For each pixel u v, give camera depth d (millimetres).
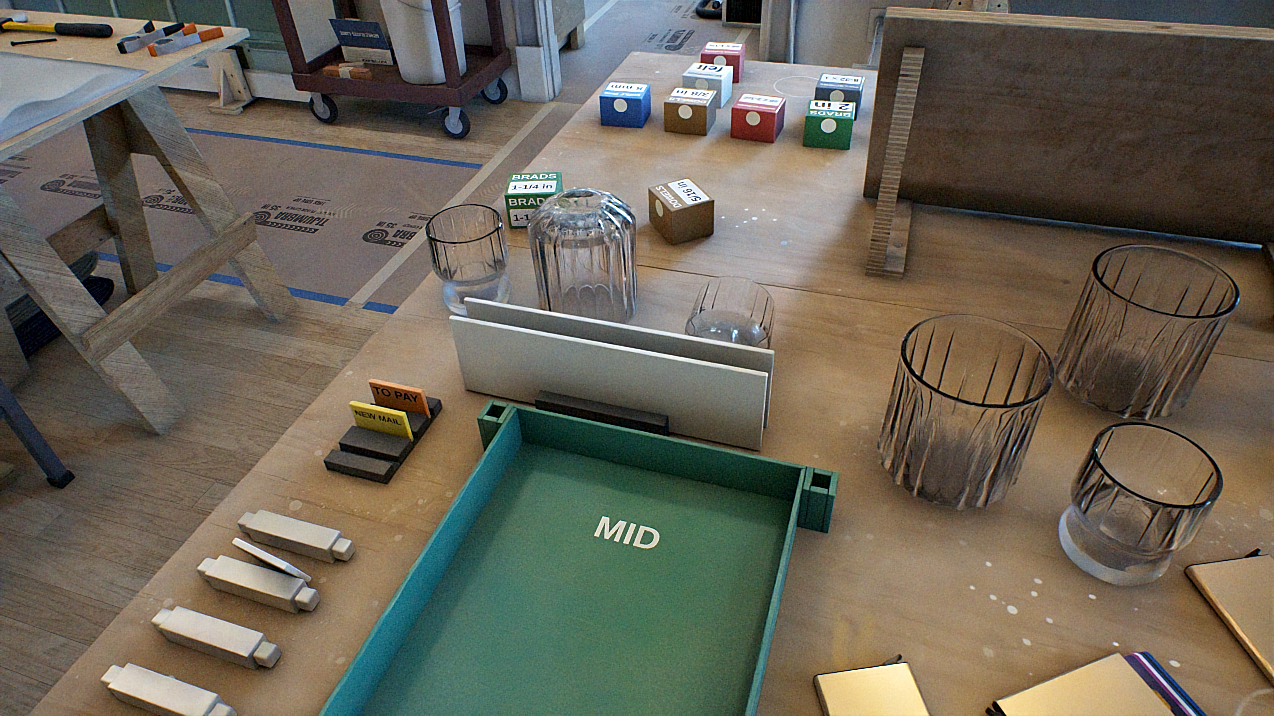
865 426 704
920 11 706
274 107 3517
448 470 683
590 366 683
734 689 521
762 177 1060
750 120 1126
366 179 2959
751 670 531
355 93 3156
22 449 1944
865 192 994
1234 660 527
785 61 3012
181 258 2587
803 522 618
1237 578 565
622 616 565
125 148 2157
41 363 2198
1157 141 775
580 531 623
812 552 605
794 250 923
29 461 1912
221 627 555
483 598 581
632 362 665
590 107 1257
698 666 534
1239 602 550
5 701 1450
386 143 3190
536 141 3150
